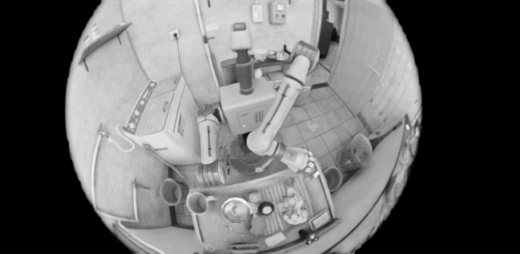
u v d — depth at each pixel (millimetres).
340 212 283
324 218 267
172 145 774
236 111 484
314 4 748
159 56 935
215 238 291
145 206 459
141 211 372
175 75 1115
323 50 2699
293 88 289
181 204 881
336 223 200
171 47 919
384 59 462
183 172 1170
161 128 628
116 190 250
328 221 257
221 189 484
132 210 284
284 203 396
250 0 745
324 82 2078
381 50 457
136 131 639
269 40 1130
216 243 267
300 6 800
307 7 800
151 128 635
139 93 885
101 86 326
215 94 1563
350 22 796
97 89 279
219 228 338
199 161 1148
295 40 1160
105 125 364
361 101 1168
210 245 252
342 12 3385
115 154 407
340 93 1676
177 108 903
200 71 1246
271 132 328
